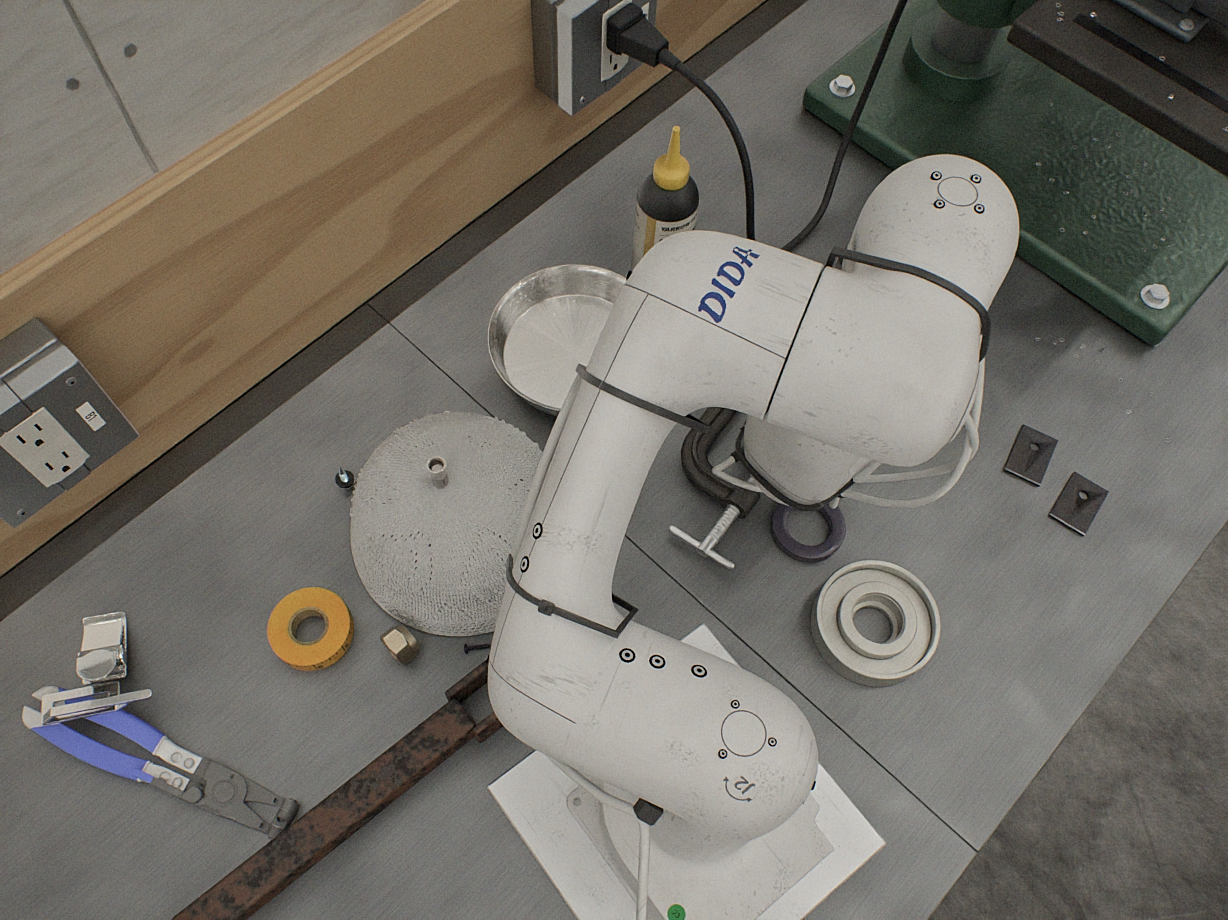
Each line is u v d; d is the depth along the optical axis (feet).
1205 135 2.562
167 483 2.776
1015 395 2.977
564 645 1.609
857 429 1.529
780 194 3.283
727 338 1.522
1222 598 5.874
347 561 2.693
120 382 2.504
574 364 2.934
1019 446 2.891
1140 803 5.357
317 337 2.988
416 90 2.608
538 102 3.040
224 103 2.252
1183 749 5.487
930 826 2.441
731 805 1.578
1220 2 2.644
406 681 2.558
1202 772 5.437
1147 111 2.624
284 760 2.465
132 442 2.683
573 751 1.625
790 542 2.716
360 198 2.722
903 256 1.541
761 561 2.726
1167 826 5.310
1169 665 5.690
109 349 2.405
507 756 2.484
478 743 2.496
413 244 3.040
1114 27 2.721
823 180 3.314
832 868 2.365
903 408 1.487
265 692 2.535
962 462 1.980
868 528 2.777
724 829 1.634
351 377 2.939
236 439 2.841
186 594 2.640
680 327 1.531
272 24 2.209
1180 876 5.204
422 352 2.985
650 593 2.678
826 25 3.629
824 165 3.342
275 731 2.494
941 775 2.494
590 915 2.307
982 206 1.571
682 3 3.272
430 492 2.494
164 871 2.349
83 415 2.249
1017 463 2.867
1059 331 3.080
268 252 2.593
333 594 2.597
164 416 2.710
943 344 1.485
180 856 2.364
